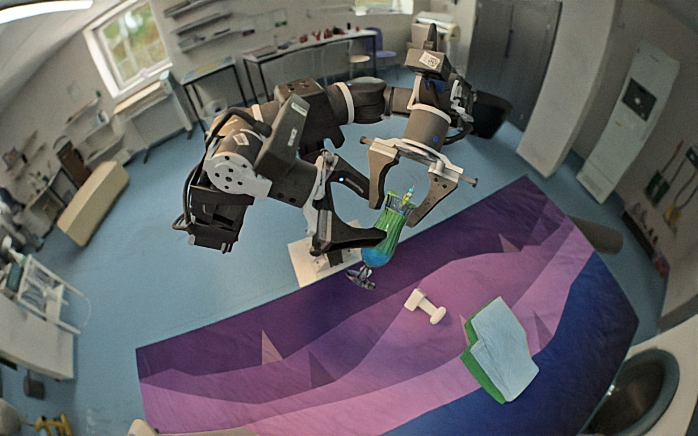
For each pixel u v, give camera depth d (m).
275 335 0.557
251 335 0.558
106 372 1.012
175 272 1.588
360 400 0.444
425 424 0.388
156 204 2.117
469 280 0.599
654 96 0.547
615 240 0.880
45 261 1.750
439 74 0.204
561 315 0.475
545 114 1.533
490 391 0.403
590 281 0.508
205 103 3.032
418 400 0.428
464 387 0.428
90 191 1.879
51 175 1.938
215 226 0.327
